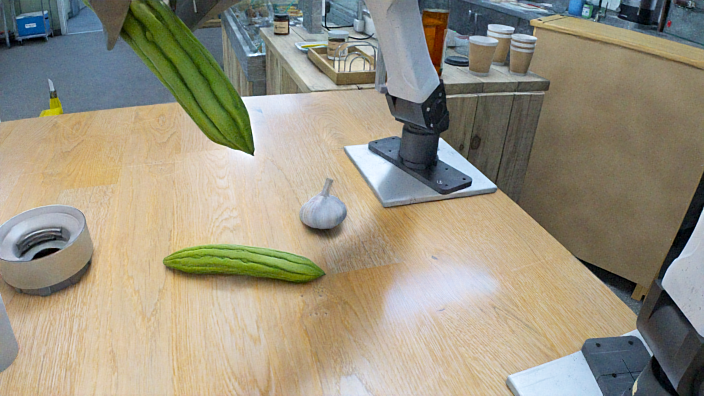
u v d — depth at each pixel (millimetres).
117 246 572
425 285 535
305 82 1262
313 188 723
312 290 521
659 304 303
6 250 477
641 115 1564
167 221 627
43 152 804
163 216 638
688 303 269
